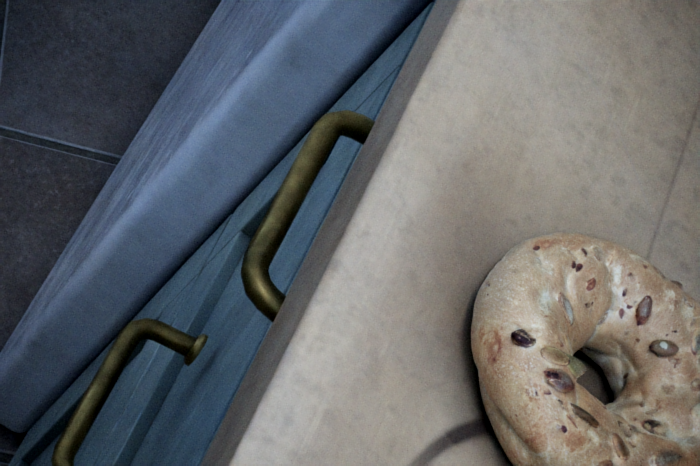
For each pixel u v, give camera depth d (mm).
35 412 1345
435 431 494
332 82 975
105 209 1321
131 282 1176
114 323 1219
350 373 489
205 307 942
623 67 605
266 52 983
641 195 579
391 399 492
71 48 1638
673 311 520
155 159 1183
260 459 462
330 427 478
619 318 518
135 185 1200
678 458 495
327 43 955
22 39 1615
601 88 594
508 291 500
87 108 1616
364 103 866
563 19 601
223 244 999
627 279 519
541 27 593
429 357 505
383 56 904
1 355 1366
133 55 1670
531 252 512
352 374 490
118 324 1219
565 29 599
